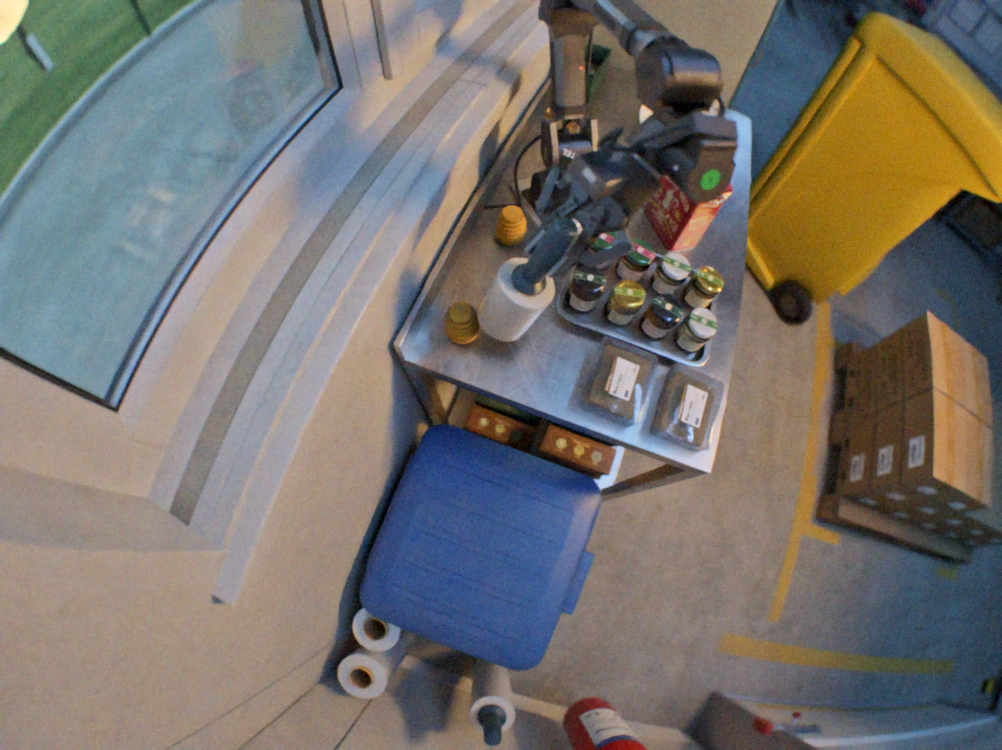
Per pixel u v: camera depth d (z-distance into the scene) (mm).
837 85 927
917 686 1173
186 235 1762
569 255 498
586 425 666
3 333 1539
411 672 1156
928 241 2081
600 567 1396
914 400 1098
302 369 429
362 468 729
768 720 882
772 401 1617
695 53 314
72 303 1622
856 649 1273
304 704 704
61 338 1553
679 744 1071
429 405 930
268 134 1997
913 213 943
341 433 590
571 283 676
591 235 471
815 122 1093
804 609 1344
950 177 741
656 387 691
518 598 814
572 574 845
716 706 1166
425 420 1077
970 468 923
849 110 954
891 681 1202
